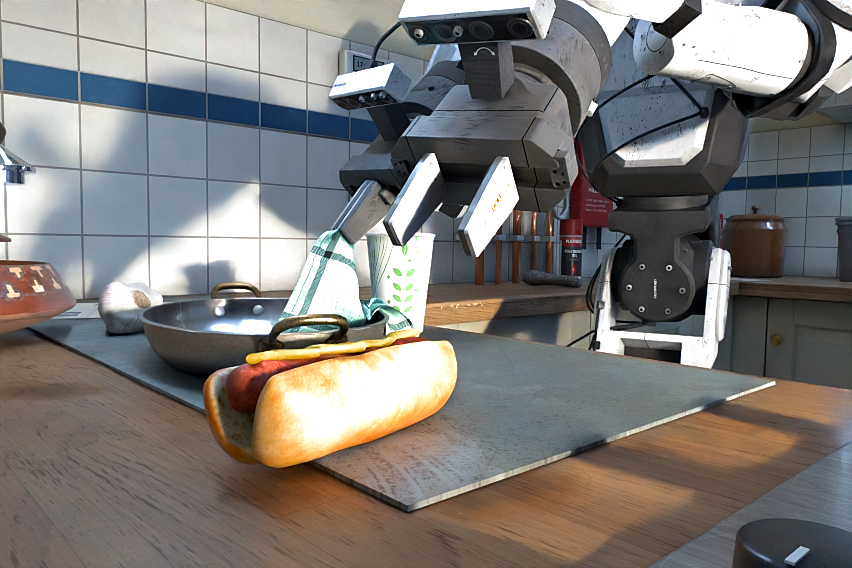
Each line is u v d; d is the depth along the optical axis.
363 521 0.245
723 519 0.251
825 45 0.558
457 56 0.671
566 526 0.243
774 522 0.168
